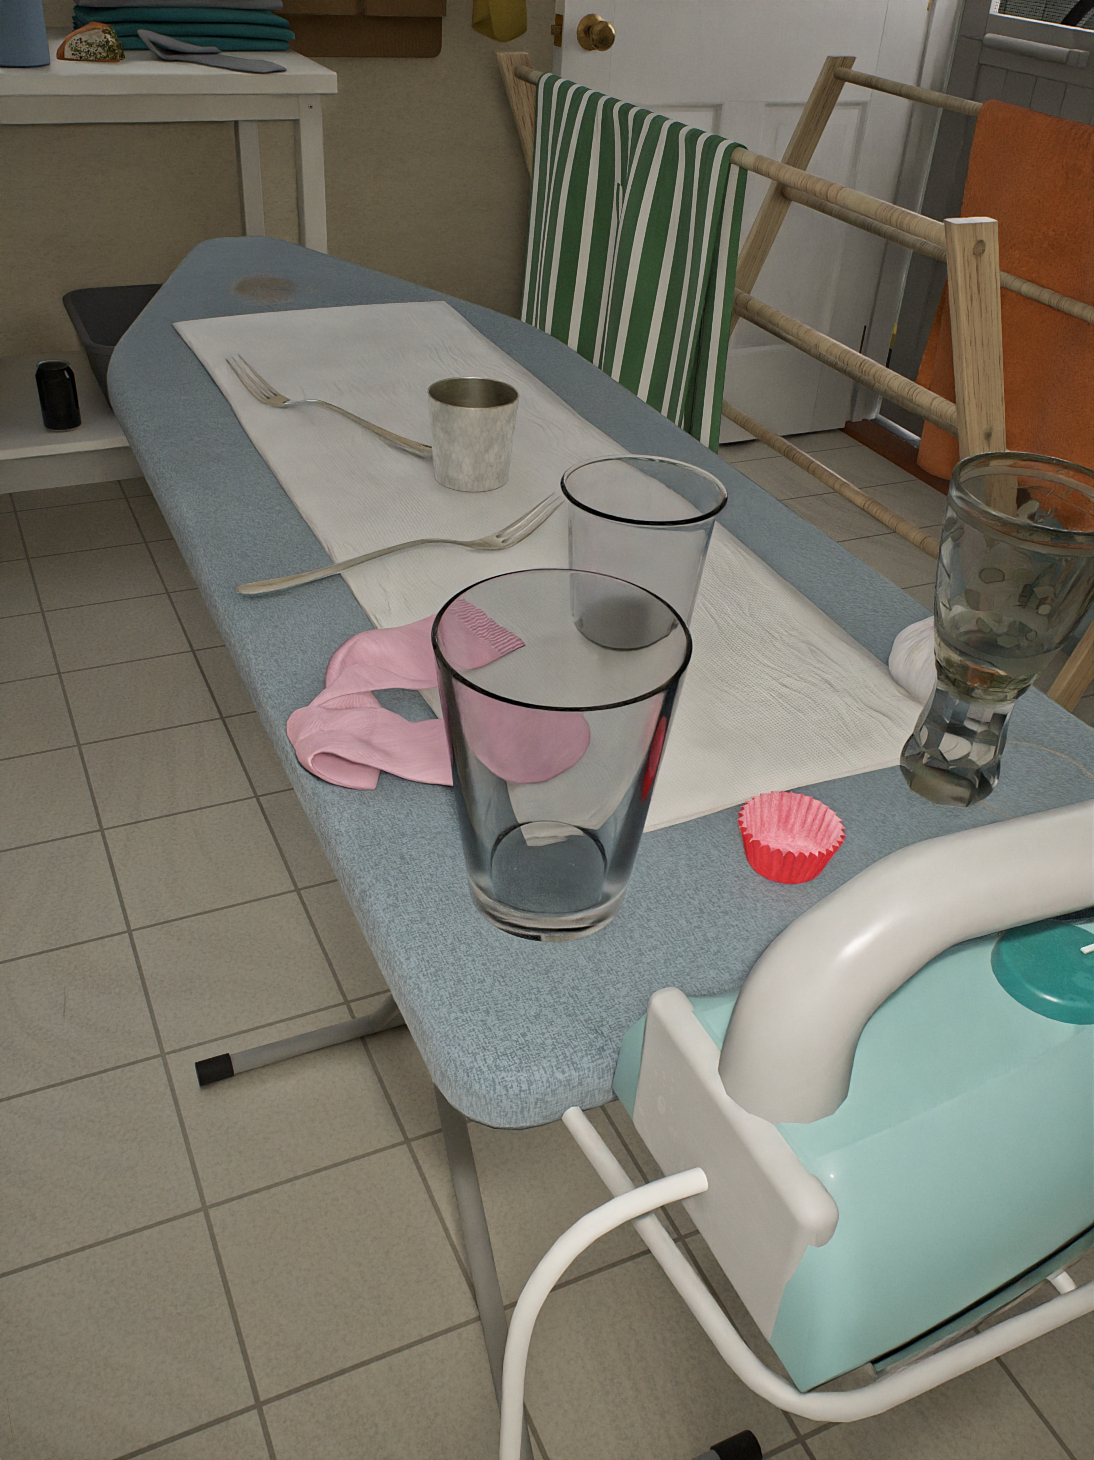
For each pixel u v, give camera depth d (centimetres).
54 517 271.2
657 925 49.7
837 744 60.1
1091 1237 40.7
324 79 211.5
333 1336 126.5
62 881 178.5
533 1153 145.6
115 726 209.8
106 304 259.3
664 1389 124.0
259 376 93.5
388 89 269.5
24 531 265.1
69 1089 149.3
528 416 92.7
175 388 94.3
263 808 194.3
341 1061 155.0
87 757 202.4
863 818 56.1
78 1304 127.8
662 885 51.7
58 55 205.9
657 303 113.8
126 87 200.1
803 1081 34.3
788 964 33.9
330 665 61.4
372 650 63.4
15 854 182.5
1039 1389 126.2
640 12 256.9
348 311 110.8
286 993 163.6
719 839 54.3
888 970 33.4
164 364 98.4
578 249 124.6
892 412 341.8
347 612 68.5
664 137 107.0
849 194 88.0
